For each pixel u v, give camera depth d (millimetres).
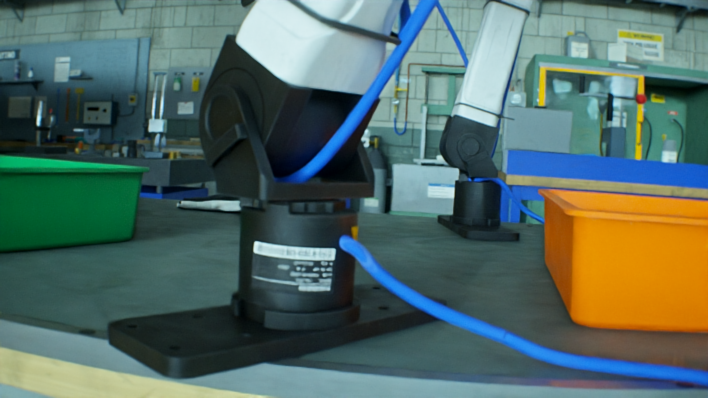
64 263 506
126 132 5899
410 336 369
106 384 320
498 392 289
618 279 386
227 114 337
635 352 343
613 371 302
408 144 5550
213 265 550
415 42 5481
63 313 359
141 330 305
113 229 620
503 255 696
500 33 868
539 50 5332
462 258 663
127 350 295
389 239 781
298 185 331
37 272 461
